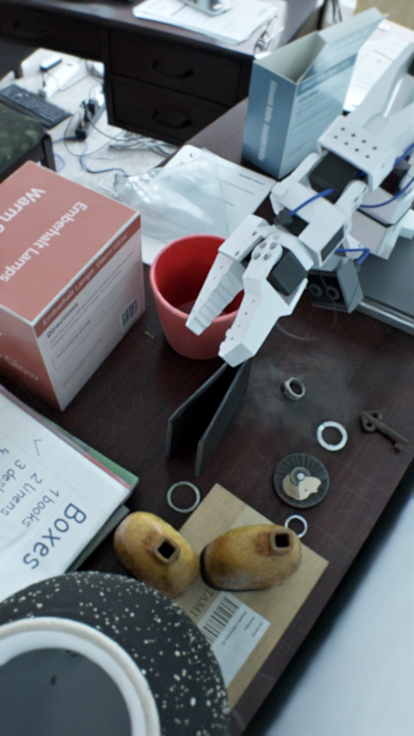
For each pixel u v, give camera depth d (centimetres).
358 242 63.2
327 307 49.0
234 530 42.9
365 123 42.6
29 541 45.1
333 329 64.0
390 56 98.2
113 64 139.5
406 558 41.7
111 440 55.0
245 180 76.2
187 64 131.4
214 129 82.2
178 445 55.2
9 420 50.8
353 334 63.8
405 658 27.3
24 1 129.5
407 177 51.6
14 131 144.7
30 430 50.5
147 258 67.5
